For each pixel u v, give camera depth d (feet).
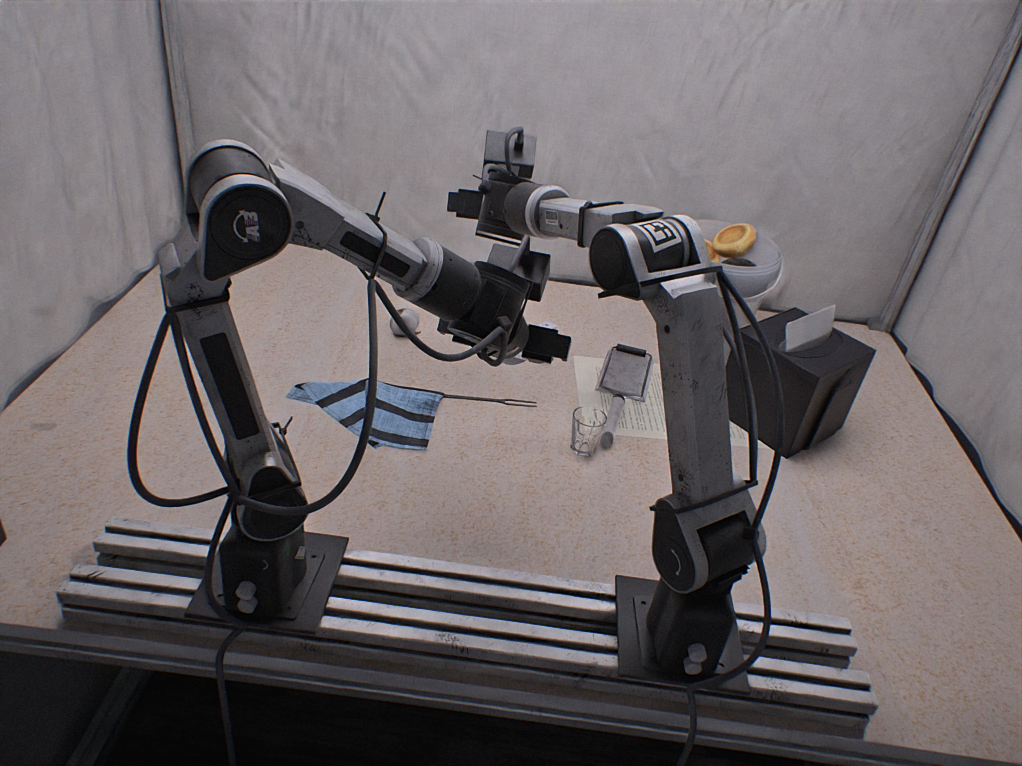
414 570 2.830
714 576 2.406
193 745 5.282
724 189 4.761
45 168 3.531
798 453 3.886
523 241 2.705
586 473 3.568
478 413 3.844
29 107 3.372
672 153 4.635
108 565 2.813
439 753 5.432
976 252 4.281
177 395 3.682
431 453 3.555
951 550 3.438
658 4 4.239
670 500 2.372
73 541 2.909
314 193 1.950
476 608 2.806
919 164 4.571
